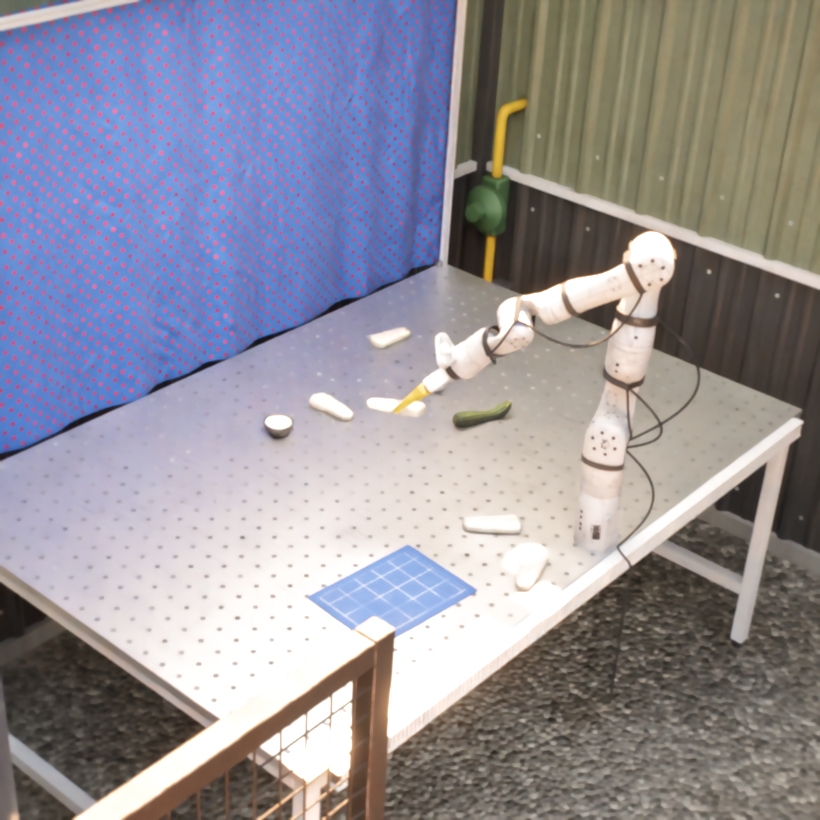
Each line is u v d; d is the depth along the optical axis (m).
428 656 3.004
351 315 4.293
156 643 2.991
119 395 3.778
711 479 3.646
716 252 4.536
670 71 4.414
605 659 4.276
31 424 3.580
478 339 3.157
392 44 4.106
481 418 3.793
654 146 4.535
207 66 3.604
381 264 4.437
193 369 3.963
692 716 4.087
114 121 3.431
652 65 4.447
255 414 3.784
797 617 4.497
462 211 5.048
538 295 3.099
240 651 2.984
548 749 3.943
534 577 3.226
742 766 3.929
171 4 3.424
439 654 3.011
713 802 3.809
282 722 1.611
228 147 3.740
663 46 4.377
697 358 4.726
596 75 4.572
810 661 4.321
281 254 4.058
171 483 3.491
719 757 3.954
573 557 3.327
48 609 3.136
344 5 3.887
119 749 3.852
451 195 4.510
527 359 4.123
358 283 4.378
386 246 4.421
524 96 4.800
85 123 3.379
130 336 3.716
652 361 4.155
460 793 3.786
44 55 3.216
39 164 3.312
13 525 3.311
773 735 4.040
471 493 3.540
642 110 4.527
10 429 3.546
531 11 4.662
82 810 3.378
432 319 4.301
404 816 3.707
